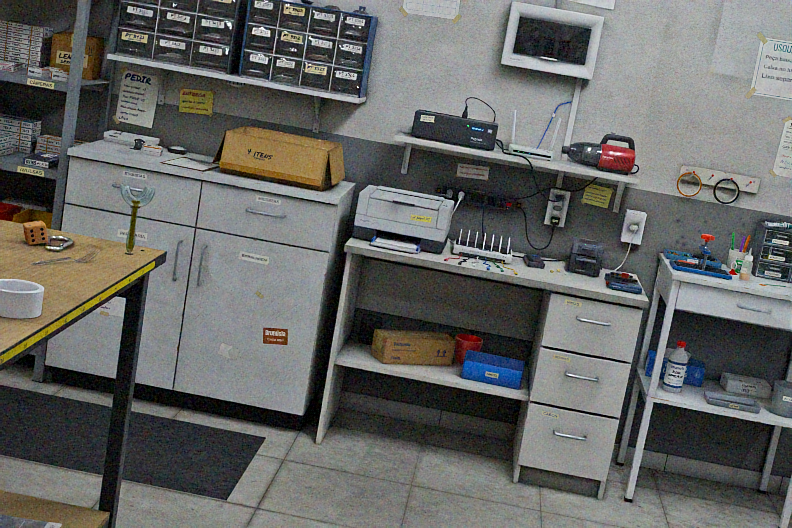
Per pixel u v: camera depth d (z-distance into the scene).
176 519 3.689
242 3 4.636
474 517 4.095
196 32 4.631
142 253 2.992
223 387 4.548
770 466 4.799
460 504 4.185
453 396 4.925
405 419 4.953
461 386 4.459
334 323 4.920
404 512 4.037
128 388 3.064
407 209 4.439
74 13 4.802
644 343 4.762
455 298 4.826
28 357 4.919
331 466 4.324
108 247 2.992
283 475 4.169
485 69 4.684
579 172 4.494
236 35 4.637
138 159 4.451
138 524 3.612
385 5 4.679
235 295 4.481
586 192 4.726
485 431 4.929
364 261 4.836
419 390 4.934
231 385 4.544
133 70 4.819
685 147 4.662
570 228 4.759
